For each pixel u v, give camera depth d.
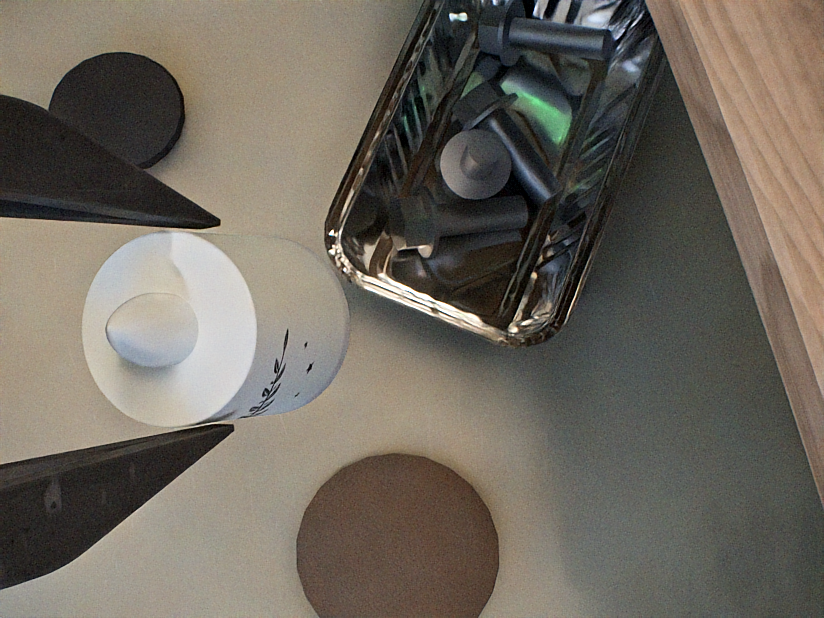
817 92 0.274
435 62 0.740
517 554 0.705
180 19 0.779
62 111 0.732
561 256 0.707
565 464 0.718
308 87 0.769
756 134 0.271
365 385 0.726
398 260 0.743
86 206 0.314
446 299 0.738
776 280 0.268
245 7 0.782
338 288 0.382
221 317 0.335
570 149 0.764
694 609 0.700
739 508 0.714
